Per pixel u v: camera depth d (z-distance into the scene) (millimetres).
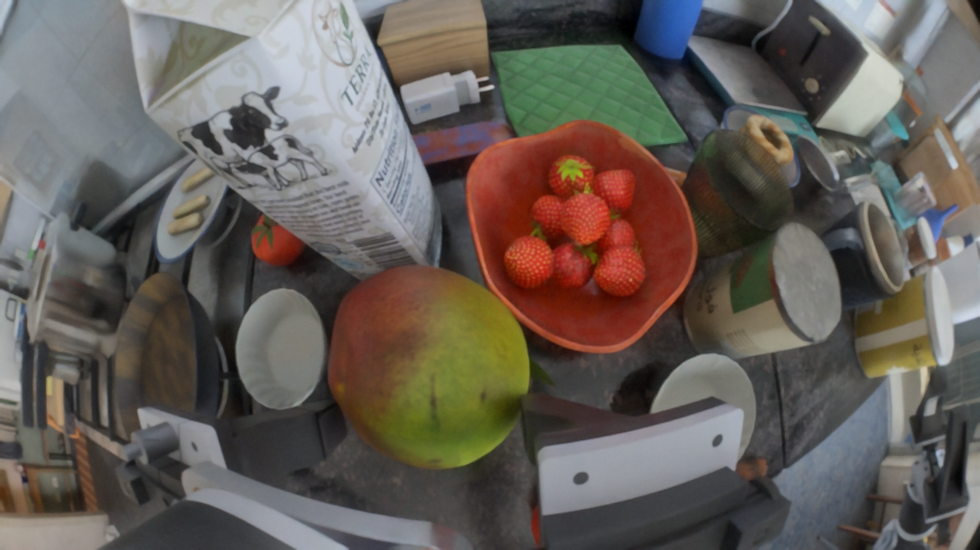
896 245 115
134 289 353
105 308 242
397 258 196
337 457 211
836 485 628
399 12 274
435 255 234
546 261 194
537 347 228
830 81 197
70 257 177
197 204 302
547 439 52
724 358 170
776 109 265
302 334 239
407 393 94
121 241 415
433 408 93
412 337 108
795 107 262
